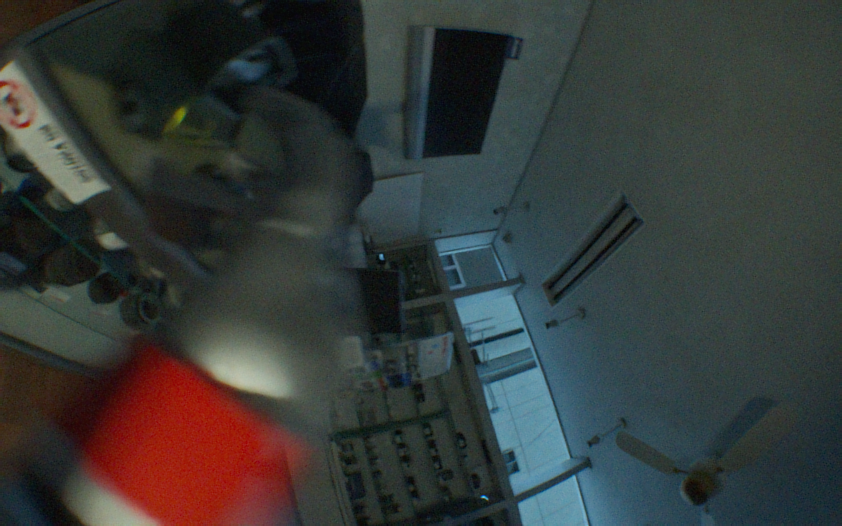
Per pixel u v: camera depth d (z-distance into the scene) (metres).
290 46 0.771
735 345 0.761
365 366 0.951
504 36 1.146
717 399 0.833
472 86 1.413
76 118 0.073
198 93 0.163
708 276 0.902
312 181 0.105
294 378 0.059
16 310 0.191
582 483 1.969
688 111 0.801
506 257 3.039
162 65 0.143
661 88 0.890
